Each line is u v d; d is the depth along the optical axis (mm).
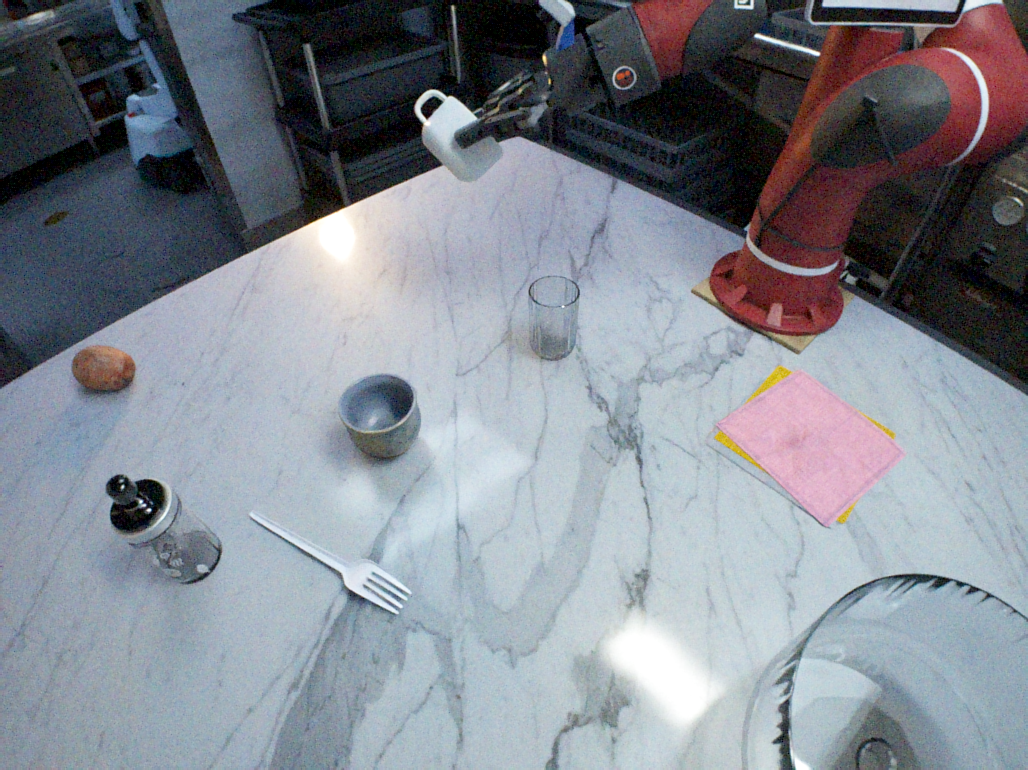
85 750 441
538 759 444
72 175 3075
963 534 556
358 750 451
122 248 2418
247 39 1755
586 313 809
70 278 2288
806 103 596
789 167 618
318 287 874
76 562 569
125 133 3459
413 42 1959
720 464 631
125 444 678
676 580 544
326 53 1896
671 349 755
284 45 1855
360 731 461
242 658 503
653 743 448
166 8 1519
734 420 666
